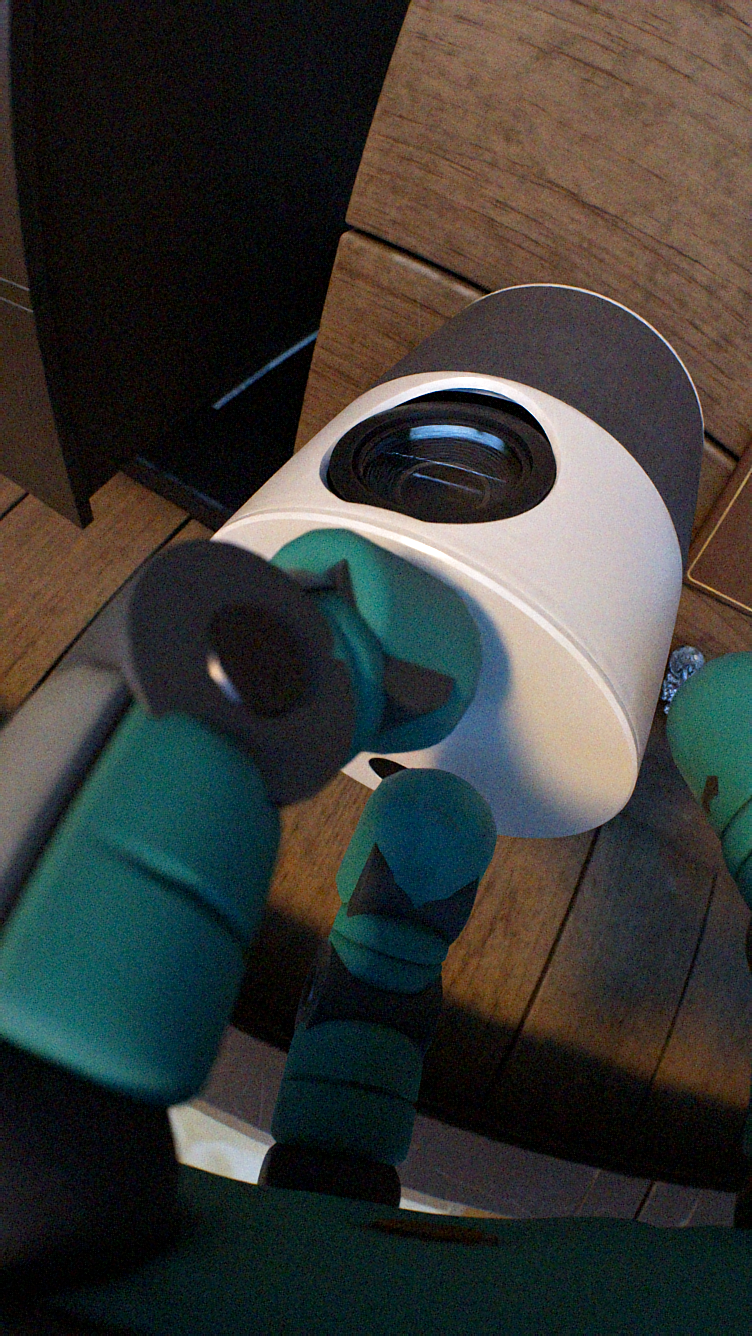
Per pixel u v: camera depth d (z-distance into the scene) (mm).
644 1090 326
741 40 68
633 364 132
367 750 75
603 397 117
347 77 160
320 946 105
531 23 89
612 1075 327
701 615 237
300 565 67
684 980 373
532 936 360
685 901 403
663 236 128
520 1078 314
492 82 110
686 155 105
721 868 406
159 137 119
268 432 491
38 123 82
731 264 124
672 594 117
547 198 135
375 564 62
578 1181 209
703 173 106
